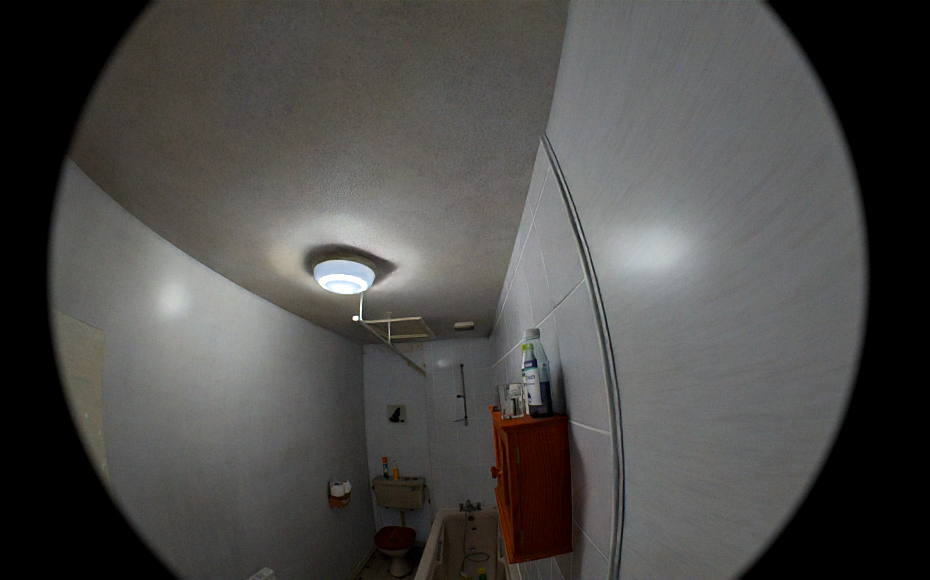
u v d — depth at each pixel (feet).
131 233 1.557
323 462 5.284
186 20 0.450
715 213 0.491
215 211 2.018
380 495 6.805
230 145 1.413
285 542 2.809
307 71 1.118
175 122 1.005
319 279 3.264
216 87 0.958
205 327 2.863
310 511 4.022
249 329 3.921
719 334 0.498
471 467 7.643
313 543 3.544
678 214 0.650
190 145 1.246
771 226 0.307
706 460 0.449
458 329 7.252
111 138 0.687
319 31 0.910
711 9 0.221
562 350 1.829
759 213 0.339
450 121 1.644
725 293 0.479
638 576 0.498
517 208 2.640
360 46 1.059
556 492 1.486
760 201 0.329
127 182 1.161
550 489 1.501
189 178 1.524
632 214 0.917
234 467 2.615
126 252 1.488
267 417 3.871
